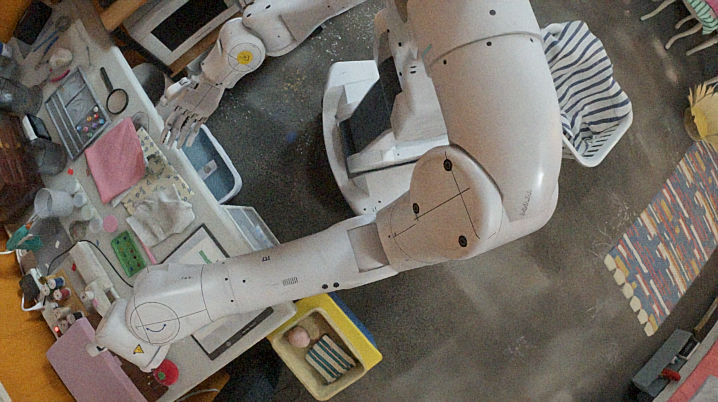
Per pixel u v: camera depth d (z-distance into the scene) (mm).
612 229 1521
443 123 665
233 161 1534
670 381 1287
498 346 1504
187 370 773
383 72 708
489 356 1503
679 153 1534
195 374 773
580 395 1492
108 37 808
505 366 1501
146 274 477
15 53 804
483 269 1517
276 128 1539
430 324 1509
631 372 1494
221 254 777
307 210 1527
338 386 1179
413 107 550
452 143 294
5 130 706
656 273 1508
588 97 1383
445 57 260
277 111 1541
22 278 721
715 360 1106
